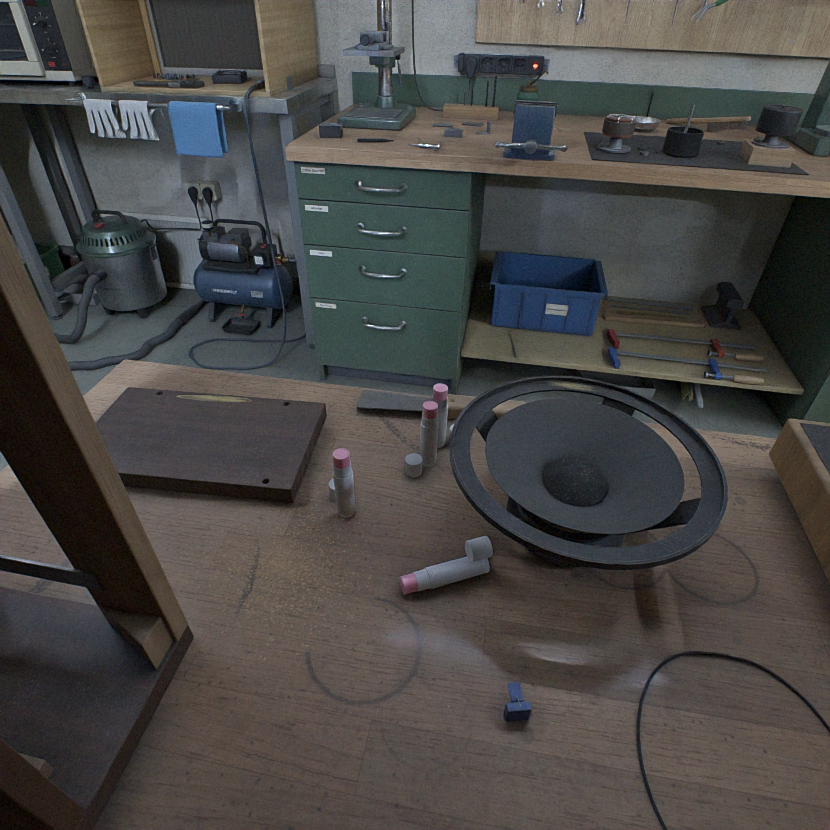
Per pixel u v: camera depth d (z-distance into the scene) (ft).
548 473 1.425
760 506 1.586
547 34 5.682
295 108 5.340
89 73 5.829
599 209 6.735
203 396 1.870
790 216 6.264
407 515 1.543
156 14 5.833
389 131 5.250
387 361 6.053
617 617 1.301
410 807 0.992
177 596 1.329
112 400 1.944
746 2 5.221
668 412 1.499
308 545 1.456
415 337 5.793
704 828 0.969
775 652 1.234
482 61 5.936
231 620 1.281
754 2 5.209
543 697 1.151
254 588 1.350
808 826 0.971
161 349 6.973
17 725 1.034
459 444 1.396
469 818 0.980
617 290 7.330
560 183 6.634
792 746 1.077
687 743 1.082
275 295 7.149
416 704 1.137
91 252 6.926
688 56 5.628
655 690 1.165
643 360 5.953
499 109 6.211
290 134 5.439
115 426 1.740
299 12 5.587
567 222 6.904
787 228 6.302
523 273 6.993
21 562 1.070
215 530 1.491
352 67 6.271
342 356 6.124
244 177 7.315
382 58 5.231
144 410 1.807
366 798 1.002
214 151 5.289
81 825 0.920
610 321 6.636
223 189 7.474
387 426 1.851
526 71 5.872
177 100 5.290
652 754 1.066
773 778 1.032
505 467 1.374
